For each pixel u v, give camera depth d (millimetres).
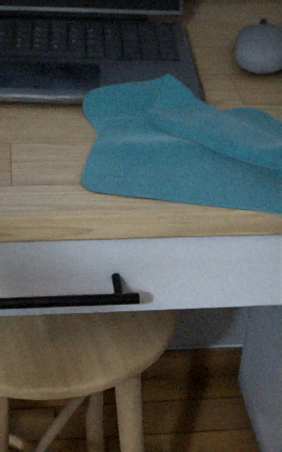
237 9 1123
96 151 795
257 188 759
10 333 989
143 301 783
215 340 1564
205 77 946
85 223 718
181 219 727
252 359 1490
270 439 1399
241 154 777
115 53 948
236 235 745
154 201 736
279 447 1351
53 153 793
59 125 838
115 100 864
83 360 959
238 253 765
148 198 739
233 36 1047
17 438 1219
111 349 976
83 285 764
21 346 973
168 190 748
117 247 745
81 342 983
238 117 868
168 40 986
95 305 733
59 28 998
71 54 940
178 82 870
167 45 974
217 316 1532
